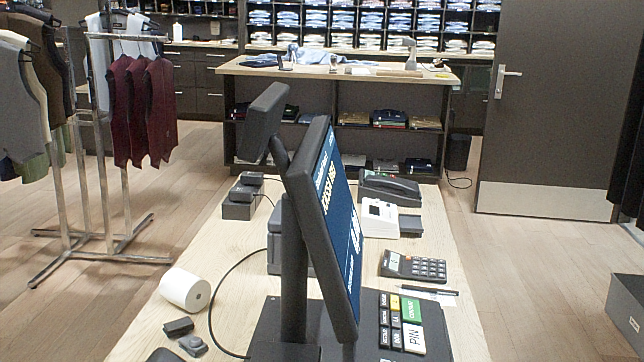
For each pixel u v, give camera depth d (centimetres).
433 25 611.0
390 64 500.1
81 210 398.6
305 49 486.1
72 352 249.5
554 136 391.7
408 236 149.8
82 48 690.3
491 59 603.8
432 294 121.9
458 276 130.0
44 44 271.6
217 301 116.4
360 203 169.8
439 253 140.8
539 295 309.1
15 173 329.4
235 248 139.6
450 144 506.7
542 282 323.0
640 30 363.5
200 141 578.1
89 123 301.4
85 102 499.0
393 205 156.6
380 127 451.0
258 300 117.2
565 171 398.8
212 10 646.5
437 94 470.9
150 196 428.2
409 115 472.5
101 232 365.6
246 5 619.4
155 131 284.9
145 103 292.9
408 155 490.5
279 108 89.8
